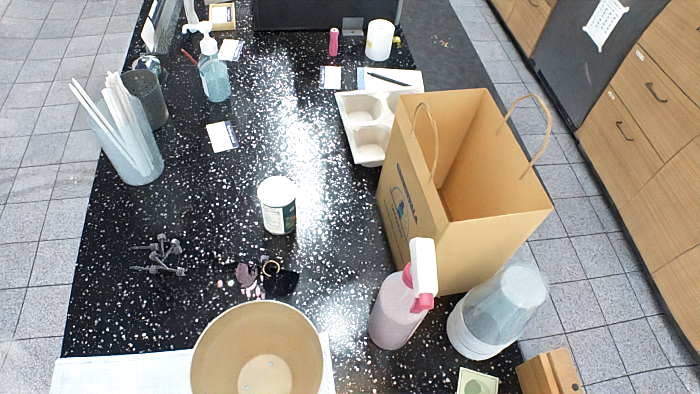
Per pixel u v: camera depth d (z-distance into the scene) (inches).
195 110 37.67
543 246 69.04
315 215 32.38
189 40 43.36
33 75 83.05
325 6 43.65
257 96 39.33
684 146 55.45
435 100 26.05
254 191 33.20
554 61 83.17
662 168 59.22
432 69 92.78
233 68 41.30
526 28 91.16
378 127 35.91
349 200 33.44
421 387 25.91
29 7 96.17
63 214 65.18
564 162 80.27
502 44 100.98
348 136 34.81
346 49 44.46
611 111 68.79
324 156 35.85
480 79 92.18
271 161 35.06
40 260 60.41
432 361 26.85
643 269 67.73
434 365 26.72
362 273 29.91
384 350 27.00
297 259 30.12
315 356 23.57
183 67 40.86
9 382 50.84
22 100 78.77
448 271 25.59
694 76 53.50
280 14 43.67
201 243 30.25
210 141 35.75
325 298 28.63
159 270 28.84
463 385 26.10
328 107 39.29
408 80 41.85
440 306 28.99
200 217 31.47
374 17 45.57
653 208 61.59
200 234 30.66
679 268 57.53
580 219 72.83
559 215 72.93
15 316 55.39
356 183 34.48
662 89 57.85
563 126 86.10
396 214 28.48
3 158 70.44
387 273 30.07
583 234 71.08
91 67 85.48
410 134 23.85
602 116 71.18
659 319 63.00
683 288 57.11
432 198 21.78
